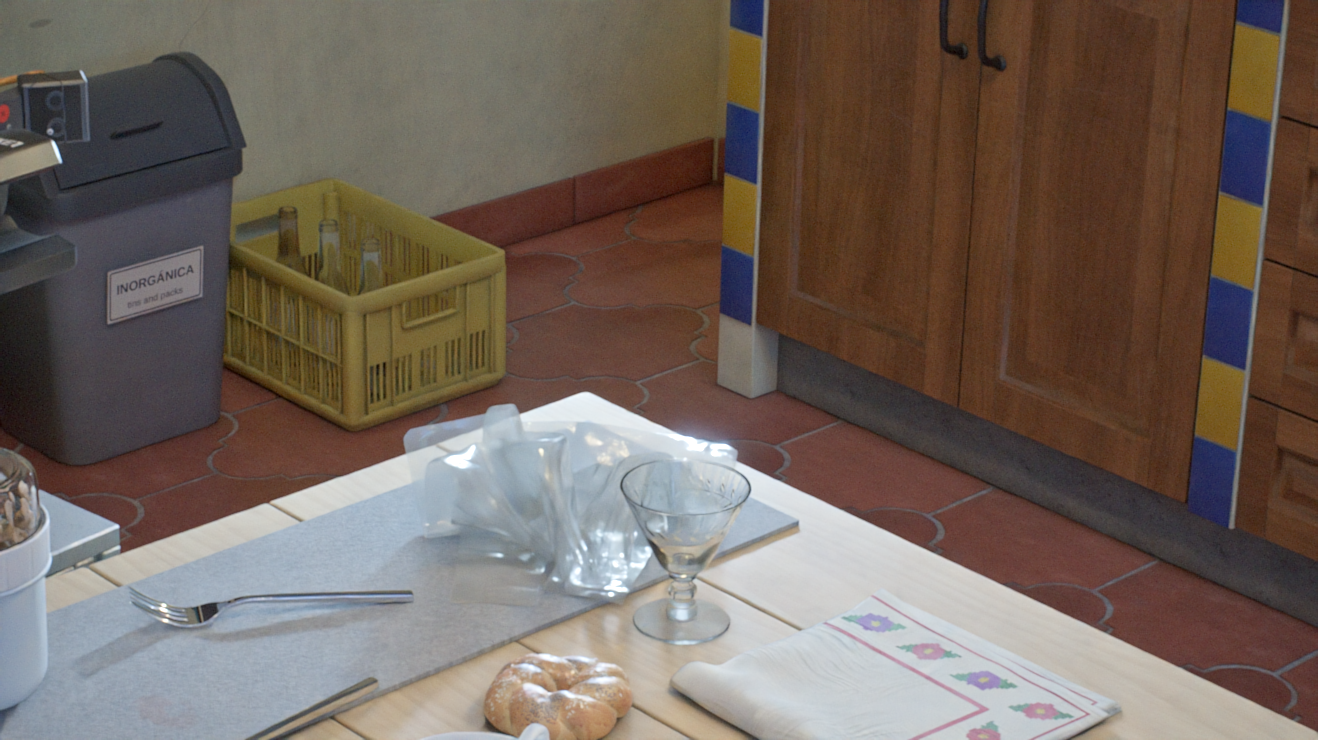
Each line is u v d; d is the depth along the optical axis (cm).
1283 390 376.4
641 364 457.5
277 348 441.2
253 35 452.7
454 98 483.2
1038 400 406.2
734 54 430.8
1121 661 204.1
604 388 449.4
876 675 200.7
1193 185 378.4
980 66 399.0
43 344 414.7
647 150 516.0
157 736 191.4
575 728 191.4
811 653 202.3
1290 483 379.7
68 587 209.6
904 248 417.1
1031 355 405.2
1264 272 373.9
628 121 510.9
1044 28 389.9
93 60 434.8
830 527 220.8
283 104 460.4
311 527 217.7
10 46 424.8
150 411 425.4
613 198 512.3
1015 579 398.4
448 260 451.2
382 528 217.9
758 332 443.7
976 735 194.0
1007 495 420.7
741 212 438.0
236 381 448.2
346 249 469.0
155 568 212.4
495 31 484.8
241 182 459.4
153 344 421.5
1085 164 390.2
